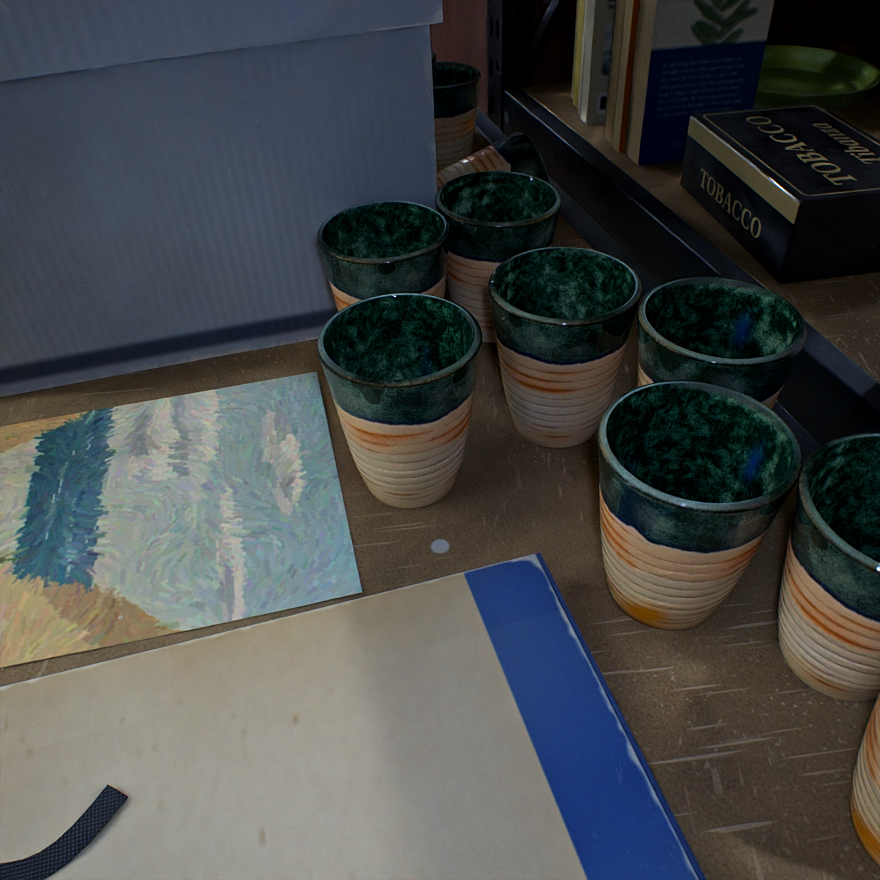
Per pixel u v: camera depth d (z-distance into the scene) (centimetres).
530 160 63.1
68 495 46.3
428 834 28.6
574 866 27.5
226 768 30.8
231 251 52.0
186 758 31.2
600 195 79.9
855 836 29.8
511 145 63.9
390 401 37.4
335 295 49.9
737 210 65.3
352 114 48.3
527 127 94.9
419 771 30.4
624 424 35.7
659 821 28.5
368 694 33.1
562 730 31.4
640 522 32.0
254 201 50.2
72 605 40.1
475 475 46.2
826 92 93.5
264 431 50.1
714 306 43.3
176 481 46.8
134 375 55.5
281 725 32.1
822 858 29.3
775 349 41.4
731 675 35.5
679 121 77.5
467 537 42.6
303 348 57.1
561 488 45.1
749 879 28.9
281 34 43.8
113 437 50.2
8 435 50.8
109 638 38.5
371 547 42.4
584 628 37.8
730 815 30.8
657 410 36.3
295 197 50.7
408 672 33.8
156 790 30.2
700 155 70.3
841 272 61.0
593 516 43.3
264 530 43.5
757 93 88.3
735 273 62.4
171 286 52.5
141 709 32.9
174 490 46.2
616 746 30.8
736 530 30.7
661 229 69.7
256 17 42.9
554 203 51.5
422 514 44.0
